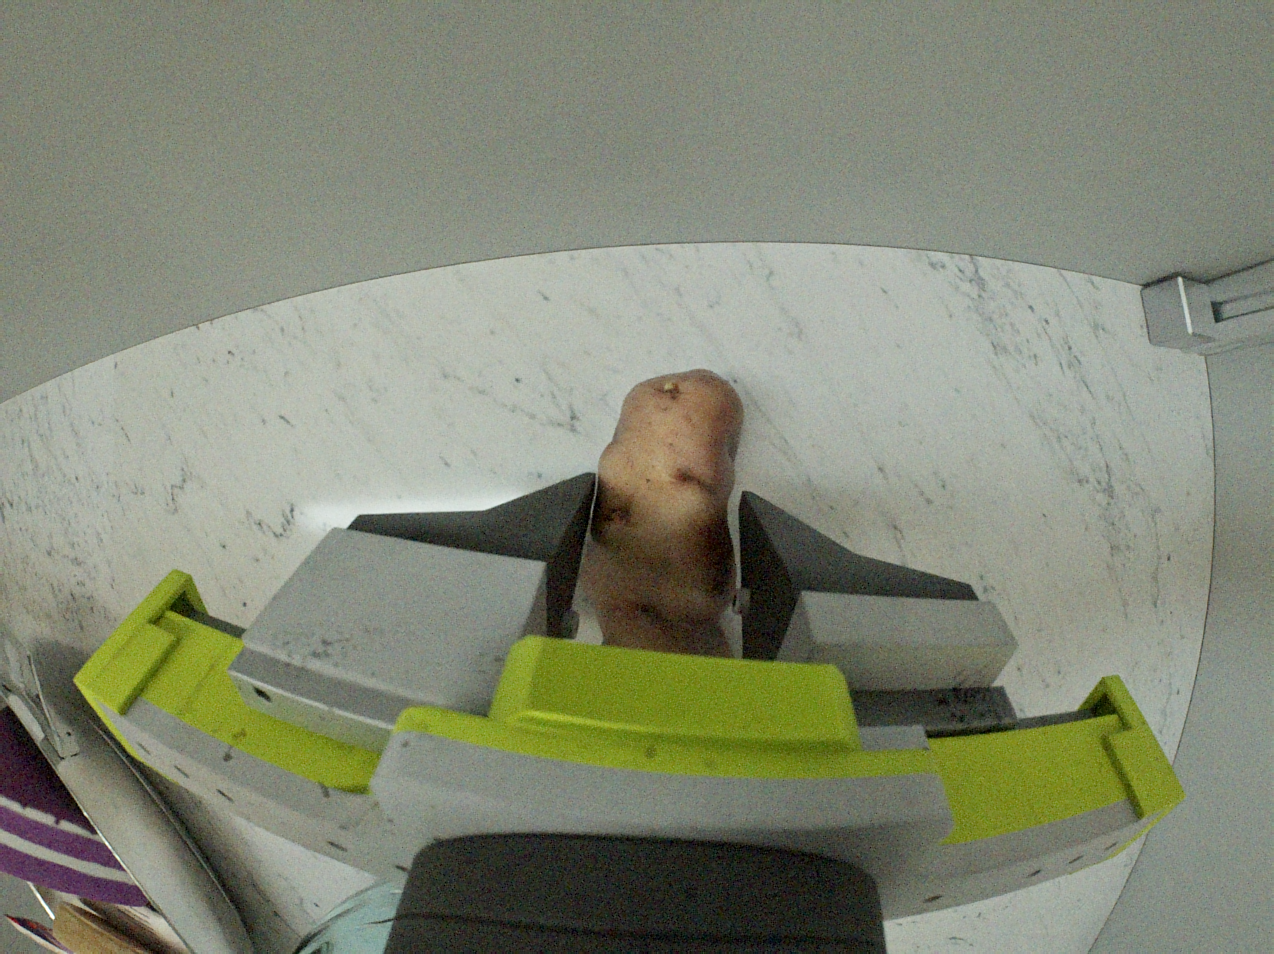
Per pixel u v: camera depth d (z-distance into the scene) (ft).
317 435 0.528
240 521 0.530
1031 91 0.215
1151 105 0.175
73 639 0.540
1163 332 0.474
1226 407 0.470
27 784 0.260
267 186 0.296
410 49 0.204
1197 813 0.405
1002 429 0.515
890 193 0.393
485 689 0.186
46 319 0.345
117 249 0.292
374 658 0.189
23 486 0.542
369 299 0.526
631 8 0.197
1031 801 0.171
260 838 0.535
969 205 0.393
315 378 0.527
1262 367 0.380
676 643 0.409
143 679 0.174
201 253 0.360
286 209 0.337
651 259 0.521
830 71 0.242
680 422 0.403
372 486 0.527
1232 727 0.391
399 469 0.526
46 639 0.543
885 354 0.517
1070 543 0.514
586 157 0.346
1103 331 0.511
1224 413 0.476
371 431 0.526
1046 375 0.513
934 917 0.519
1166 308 0.459
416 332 0.525
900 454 0.518
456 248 0.482
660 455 0.402
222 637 0.218
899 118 0.281
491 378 0.524
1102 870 0.513
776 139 0.324
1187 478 0.509
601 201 0.418
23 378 0.479
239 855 0.537
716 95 0.275
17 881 0.392
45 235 0.215
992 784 0.184
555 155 0.339
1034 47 0.174
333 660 0.184
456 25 0.194
